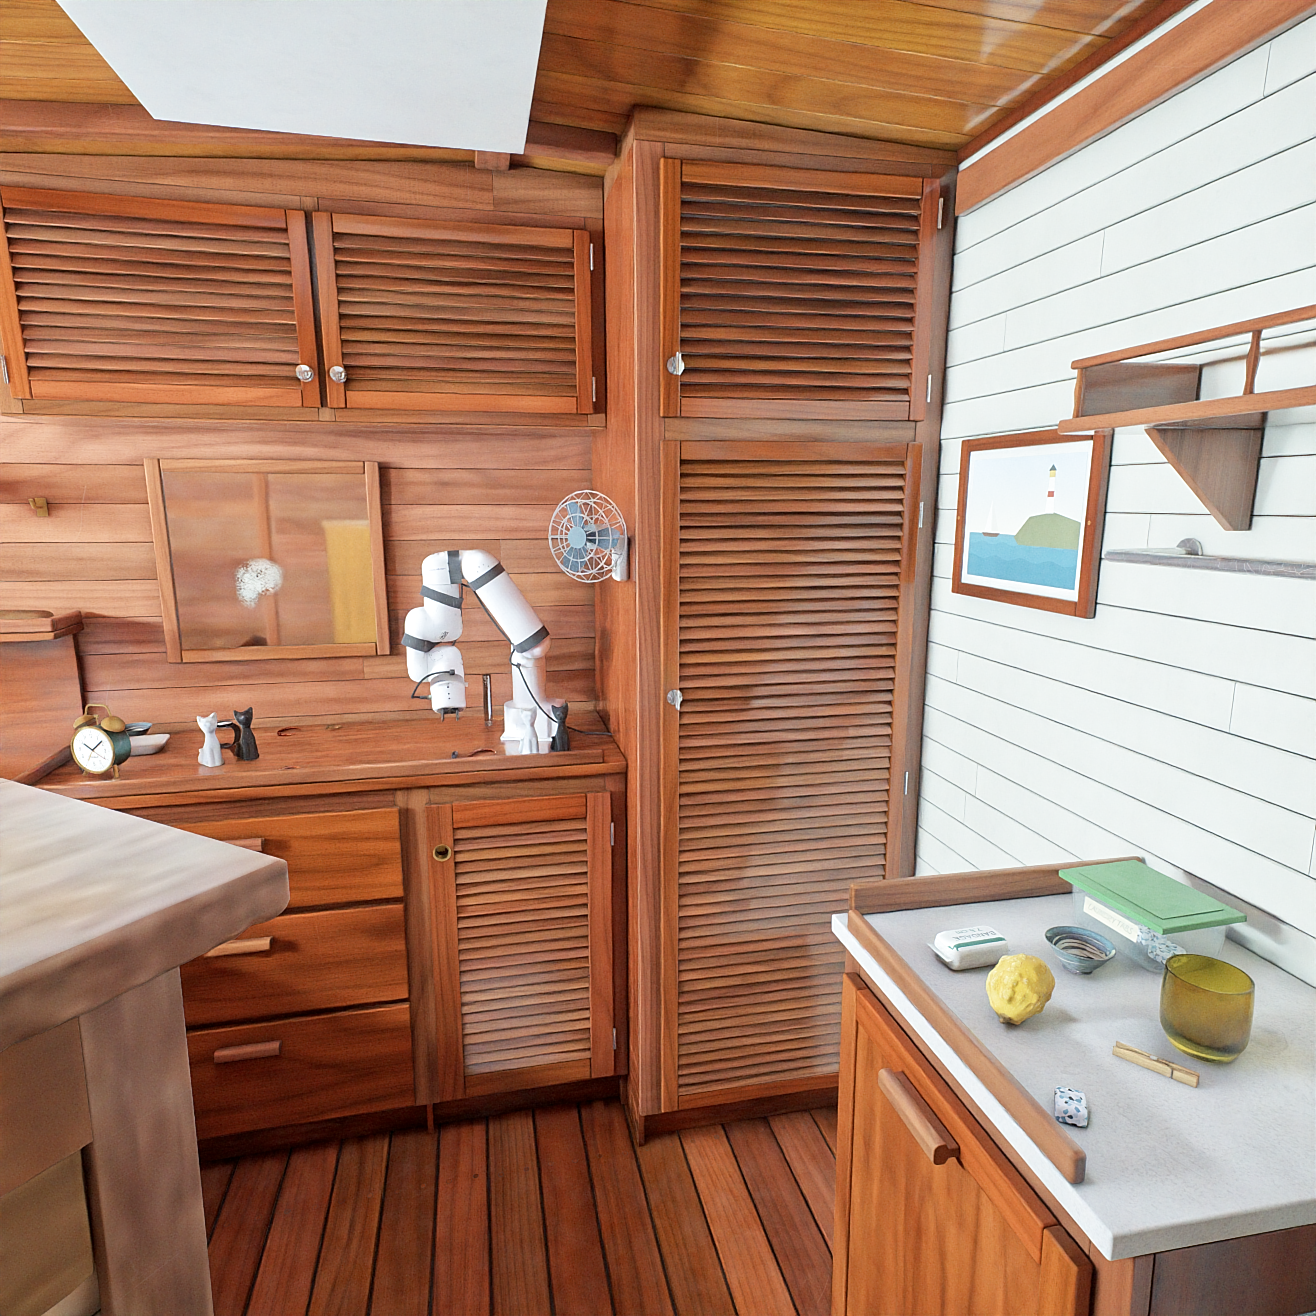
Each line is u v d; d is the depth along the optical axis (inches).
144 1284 10.90
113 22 46.04
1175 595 47.32
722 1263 65.66
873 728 72.63
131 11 44.98
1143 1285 27.66
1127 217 49.88
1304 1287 29.19
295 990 71.75
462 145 60.89
